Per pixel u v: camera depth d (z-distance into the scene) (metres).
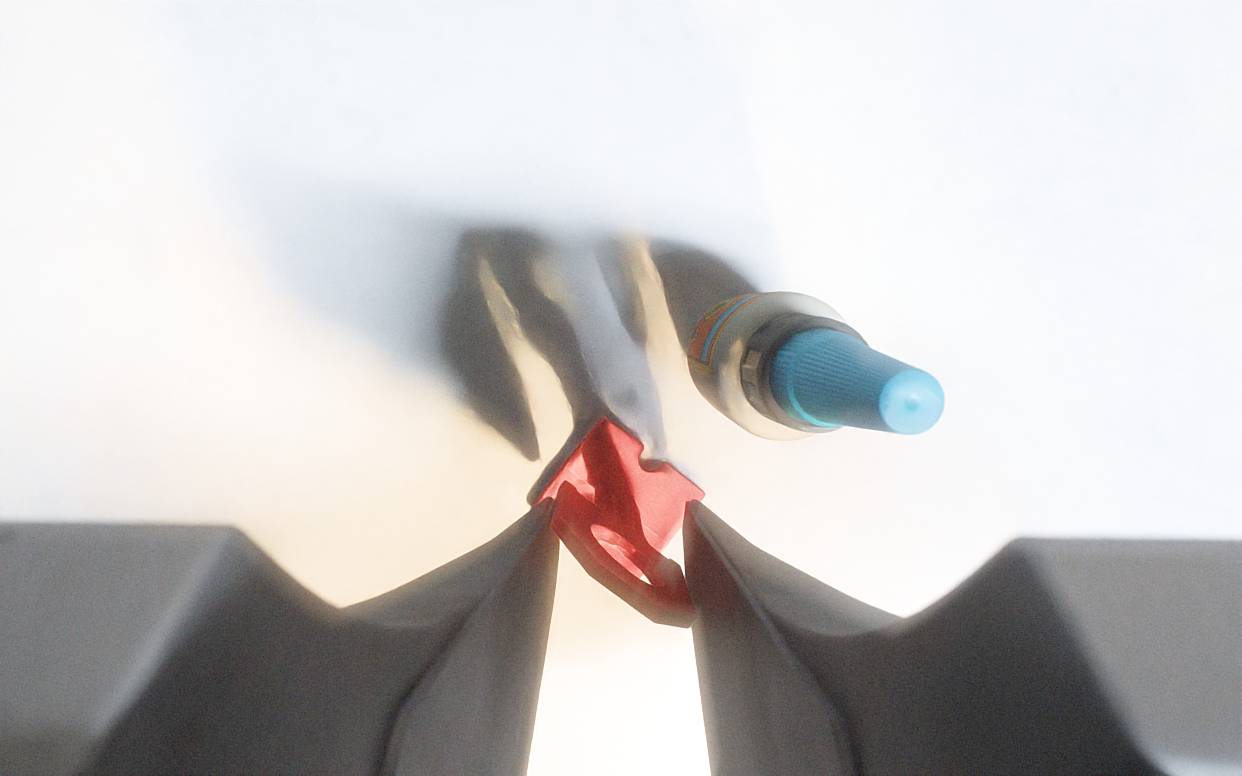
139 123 0.146
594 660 0.161
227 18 0.144
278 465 0.154
